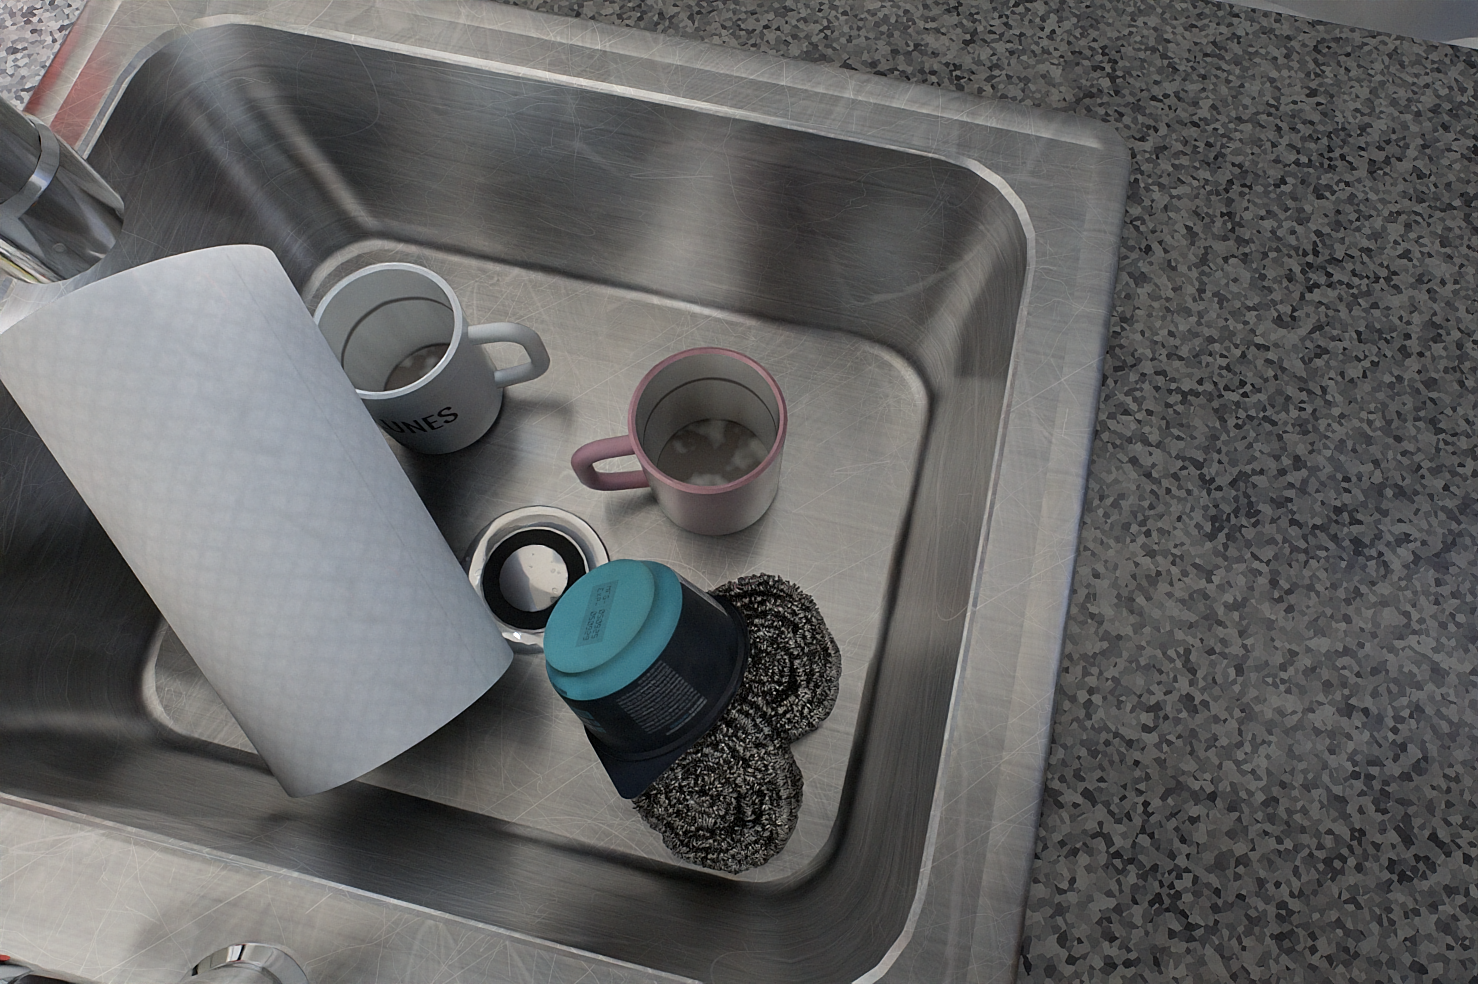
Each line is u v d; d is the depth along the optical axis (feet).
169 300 1.184
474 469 1.811
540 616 1.722
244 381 1.227
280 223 1.804
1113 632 1.160
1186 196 1.358
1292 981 1.040
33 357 1.158
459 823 1.585
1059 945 1.050
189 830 1.131
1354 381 1.268
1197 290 1.310
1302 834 1.088
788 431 1.838
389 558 1.324
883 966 1.041
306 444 1.270
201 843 1.090
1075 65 1.430
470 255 1.945
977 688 1.131
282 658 1.249
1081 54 1.437
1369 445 1.239
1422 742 1.121
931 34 1.447
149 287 1.173
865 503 1.794
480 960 1.035
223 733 1.655
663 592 1.441
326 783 1.297
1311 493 1.218
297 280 1.900
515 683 1.686
